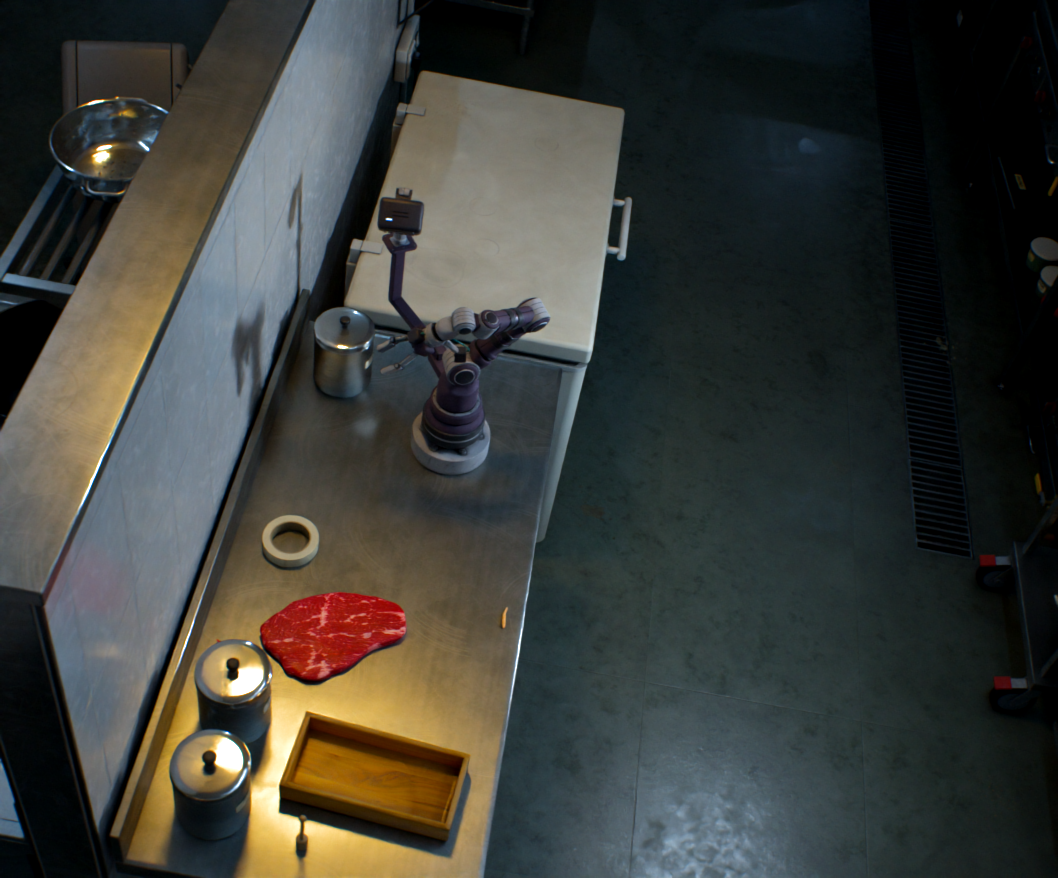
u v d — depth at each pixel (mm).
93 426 1796
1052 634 3713
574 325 3277
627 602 3820
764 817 3440
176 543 2343
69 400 1820
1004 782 3603
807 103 5610
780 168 5280
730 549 3997
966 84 5892
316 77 2815
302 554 2699
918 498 4244
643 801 3423
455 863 2349
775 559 3995
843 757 3587
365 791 2402
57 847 2197
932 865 3415
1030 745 3691
